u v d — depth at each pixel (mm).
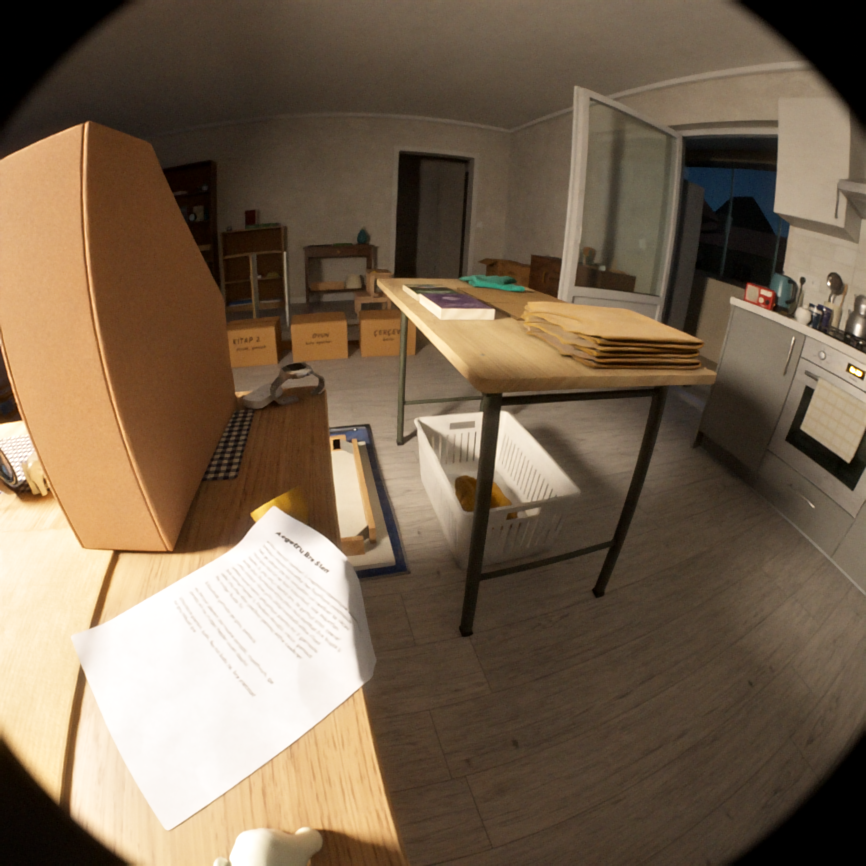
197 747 133
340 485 1514
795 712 585
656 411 836
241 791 118
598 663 885
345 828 112
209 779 119
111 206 154
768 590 1021
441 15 1541
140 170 176
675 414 2355
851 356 926
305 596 238
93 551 230
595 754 651
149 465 228
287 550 270
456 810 553
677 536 1326
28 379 161
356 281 4711
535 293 1347
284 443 406
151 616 199
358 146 4056
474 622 1024
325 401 501
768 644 824
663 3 932
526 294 1303
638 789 546
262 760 136
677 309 3038
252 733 149
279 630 212
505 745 696
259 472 357
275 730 153
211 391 374
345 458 1683
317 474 361
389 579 1153
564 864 415
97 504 215
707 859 331
